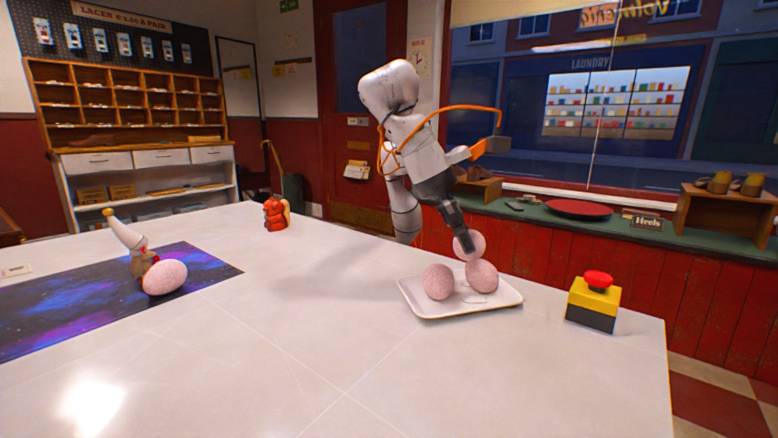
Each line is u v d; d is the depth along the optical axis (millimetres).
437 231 2258
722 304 1471
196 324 529
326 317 552
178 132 3113
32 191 2445
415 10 2490
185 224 1004
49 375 425
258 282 663
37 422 361
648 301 1628
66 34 2402
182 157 2959
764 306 1395
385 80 543
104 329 514
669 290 1570
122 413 372
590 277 537
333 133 3260
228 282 662
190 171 3247
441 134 2702
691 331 1555
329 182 3442
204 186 3237
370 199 3175
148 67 2840
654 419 376
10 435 347
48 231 2547
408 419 369
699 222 1633
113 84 2580
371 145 3011
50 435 347
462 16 2373
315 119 3347
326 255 797
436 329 525
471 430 357
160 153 2818
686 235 1609
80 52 2497
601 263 1713
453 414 376
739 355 1475
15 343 481
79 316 545
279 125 3723
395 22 2610
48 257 764
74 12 2435
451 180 572
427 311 568
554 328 534
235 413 373
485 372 438
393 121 554
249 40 3534
